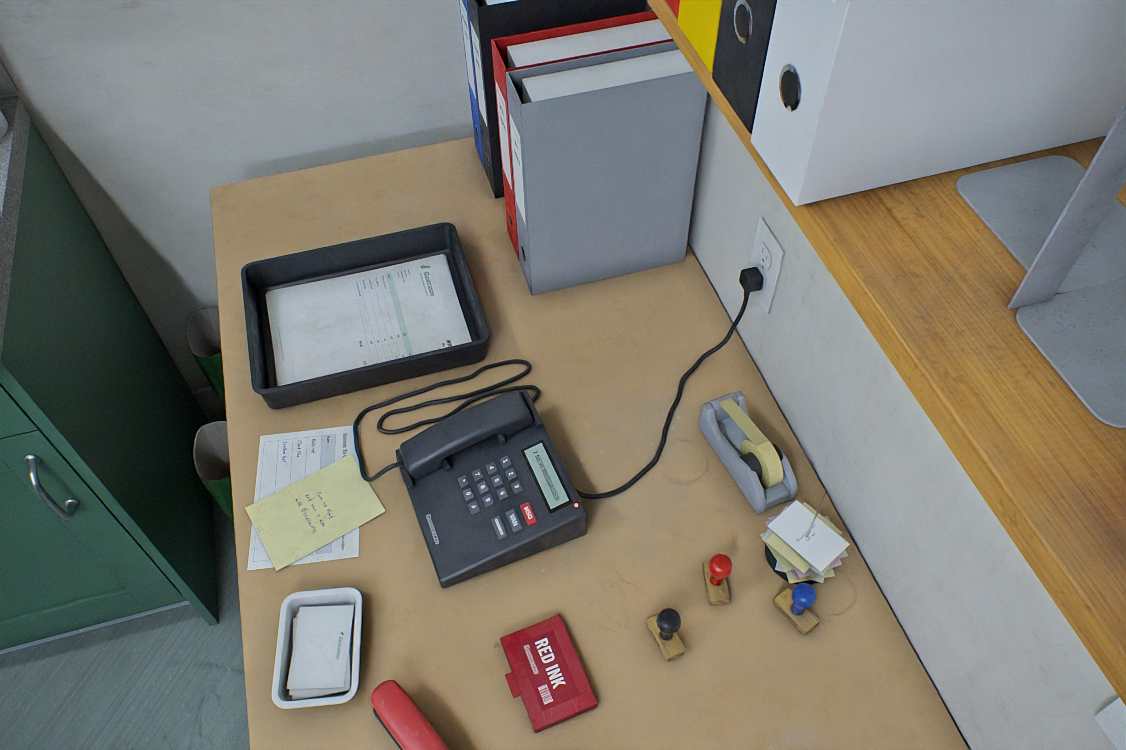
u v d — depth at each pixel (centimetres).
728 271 128.0
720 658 99.4
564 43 117.3
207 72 148.5
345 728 95.6
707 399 121.6
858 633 100.9
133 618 181.9
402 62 157.0
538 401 121.9
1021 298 42.2
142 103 149.4
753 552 107.3
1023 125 47.9
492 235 142.6
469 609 103.6
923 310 42.9
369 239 134.6
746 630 101.3
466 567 103.6
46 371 126.0
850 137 44.8
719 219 126.7
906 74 42.6
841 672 98.2
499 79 117.0
